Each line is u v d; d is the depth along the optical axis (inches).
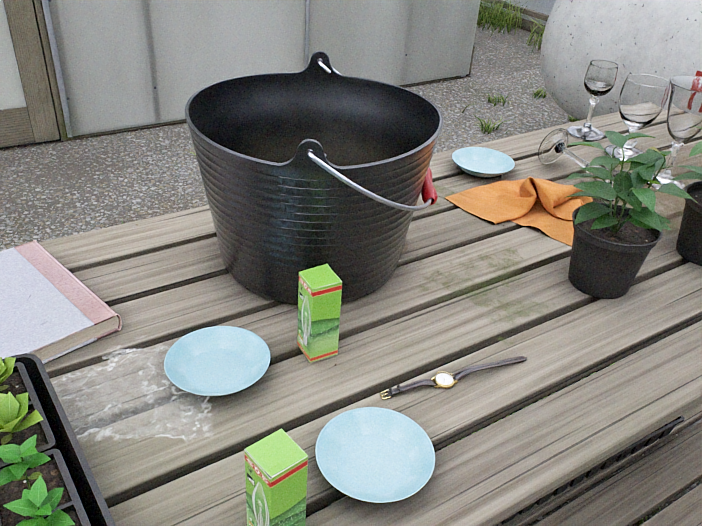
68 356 30.72
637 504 50.66
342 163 41.37
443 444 28.35
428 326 34.09
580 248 36.32
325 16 139.95
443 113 147.38
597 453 27.72
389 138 39.10
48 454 23.04
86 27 116.08
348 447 26.95
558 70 113.70
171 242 39.41
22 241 94.49
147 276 36.34
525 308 35.89
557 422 29.01
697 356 33.36
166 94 129.56
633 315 35.93
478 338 33.51
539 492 26.21
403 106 37.96
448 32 159.92
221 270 37.38
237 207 31.49
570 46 109.95
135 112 128.00
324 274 29.85
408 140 37.79
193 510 24.31
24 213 100.93
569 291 37.49
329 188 29.46
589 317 35.55
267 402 28.99
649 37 99.11
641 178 33.50
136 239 39.42
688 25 95.18
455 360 32.05
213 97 36.46
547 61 115.33
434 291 36.72
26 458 21.59
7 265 34.68
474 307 35.69
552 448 27.76
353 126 40.29
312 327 30.08
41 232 96.75
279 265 32.81
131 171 114.78
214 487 25.18
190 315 33.72
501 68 178.10
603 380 31.45
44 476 22.54
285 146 40.82
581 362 32.44
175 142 125.99
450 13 157.46
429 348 32.64
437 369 31.40
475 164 50.72
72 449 23.46
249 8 130.13
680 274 39.65
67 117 121.46
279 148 40.72
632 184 34.70
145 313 33.65
